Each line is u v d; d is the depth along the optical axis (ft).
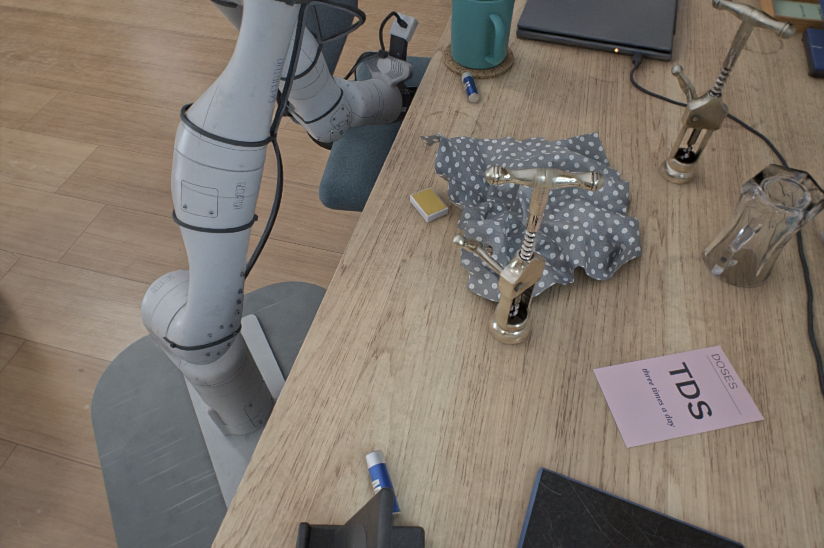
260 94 1.788
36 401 4.190
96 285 4.842
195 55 7.004
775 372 1.622
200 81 6.665
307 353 1.669
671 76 2.517
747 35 1.673
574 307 1.763
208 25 7.437
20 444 3.990
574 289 1.805
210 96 1.766
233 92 1.733
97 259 5.017
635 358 1.652
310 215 5.330
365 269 1.860
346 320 1.739
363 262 1.878
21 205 5.433
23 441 4.004
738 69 2.547
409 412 1.554
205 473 2.888
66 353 4.437
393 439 1.508
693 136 1.982
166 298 2.202
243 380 2.631
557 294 1.794
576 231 1.779
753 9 1.626
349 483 1.438
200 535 2.708
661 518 1.352
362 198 3.350
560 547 1.314
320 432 1.521
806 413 1.546
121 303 4.726
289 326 3.426
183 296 2.201
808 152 2.201
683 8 2.880
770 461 1.466
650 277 1.833
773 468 1.455
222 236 1.994
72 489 3.799
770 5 2.760
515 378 1.615
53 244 5.128
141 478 2.875
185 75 6.742
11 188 5.577
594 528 1.339
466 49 2.452
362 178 3.382
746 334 1.700
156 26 7.429
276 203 2.399
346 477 1.447
